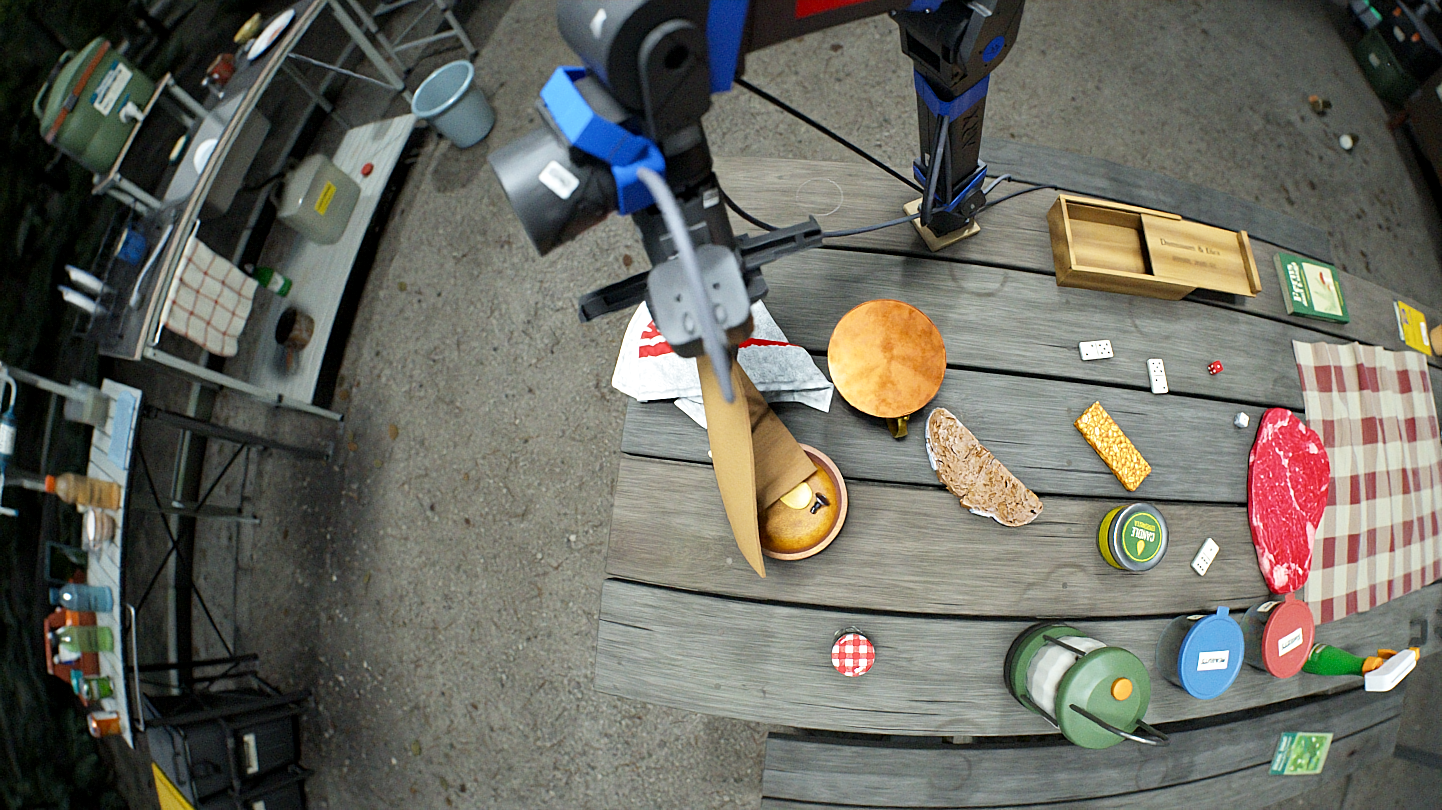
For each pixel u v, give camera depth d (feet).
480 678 4.047
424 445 4.592
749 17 0.651
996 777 2.562
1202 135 5.352
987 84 1.255
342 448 4.605
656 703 1.809
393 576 4.273
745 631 1.874
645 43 0.567
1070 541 1.918
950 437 1.984
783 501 1.903
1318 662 1.589
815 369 2.016
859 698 1.804
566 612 4.208
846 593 1.901
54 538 3.373
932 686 1.806
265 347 4.337
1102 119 5.365
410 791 3.697
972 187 1.805
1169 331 2.116
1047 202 2.279
